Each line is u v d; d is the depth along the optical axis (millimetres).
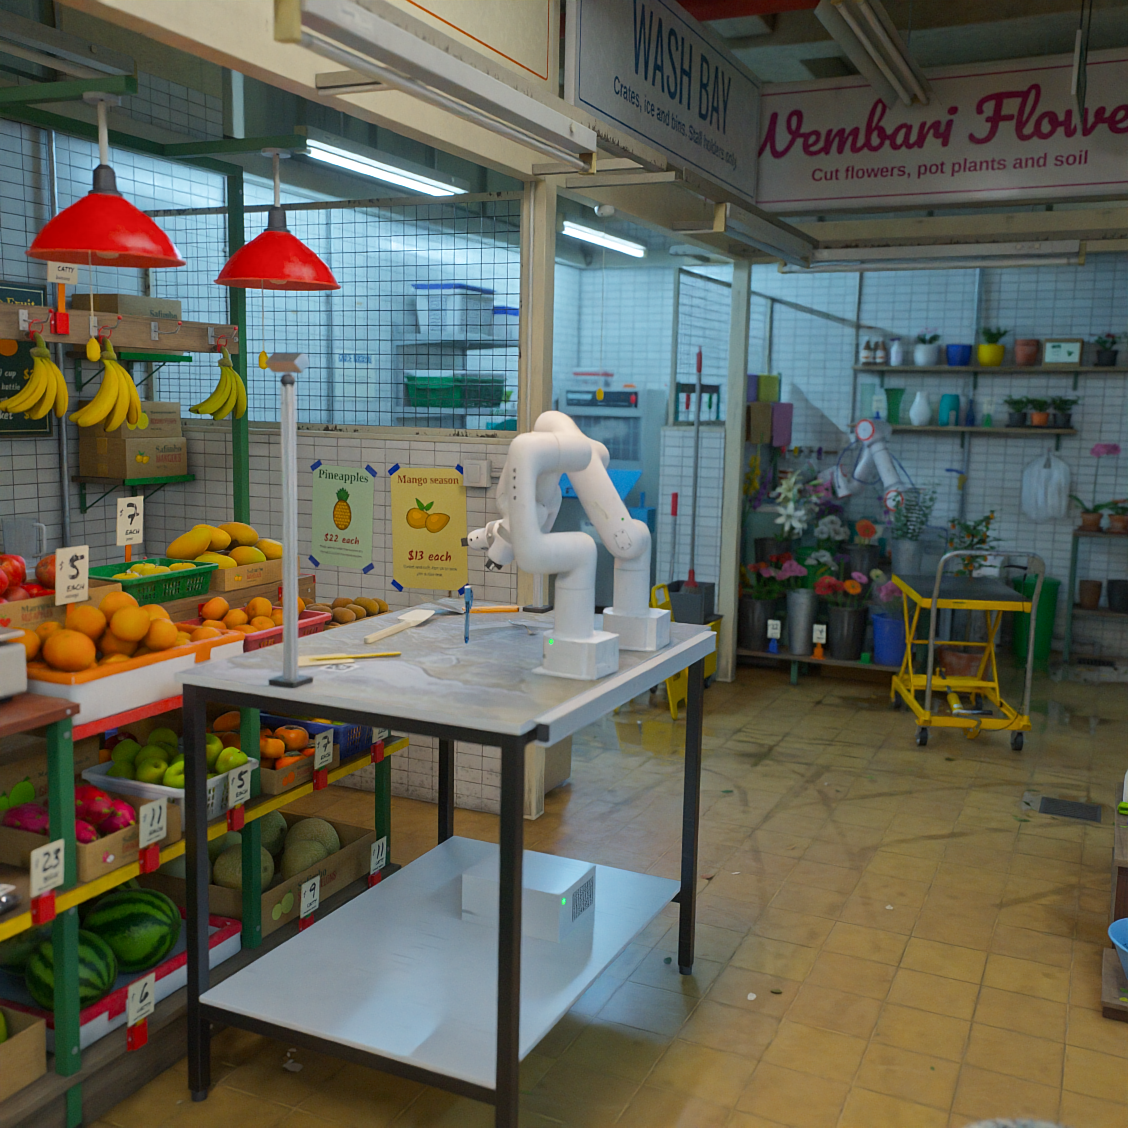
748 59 5956
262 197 5170
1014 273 7054
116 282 4469
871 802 4387
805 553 6321
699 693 2943
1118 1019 2888
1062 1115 2502
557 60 3835
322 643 2655
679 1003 2906
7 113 2637
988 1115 2493
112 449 4264
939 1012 2899
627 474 7684
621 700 2366
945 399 7145
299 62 2683
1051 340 6821
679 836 4001
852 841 3995
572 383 8213
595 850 3861
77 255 2580
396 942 2687
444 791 3297
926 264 5215
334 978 2520
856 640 6053
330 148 4665
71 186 4254
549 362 3951
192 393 4871
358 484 4249
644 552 2667
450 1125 2410
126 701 2408
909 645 5505
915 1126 2447
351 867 3242
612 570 7540
